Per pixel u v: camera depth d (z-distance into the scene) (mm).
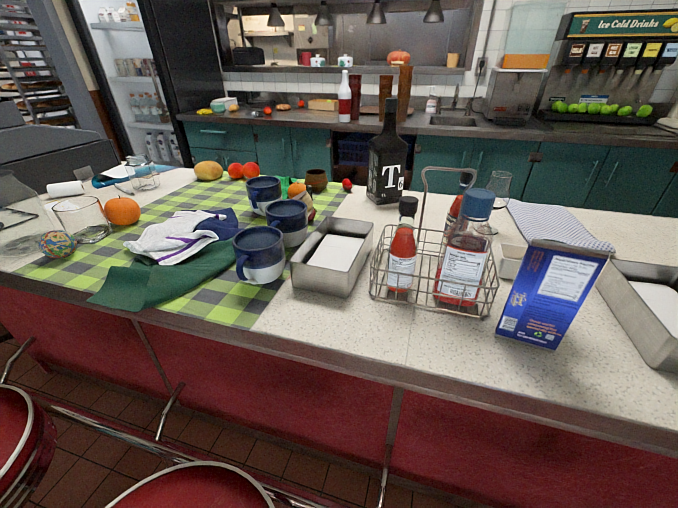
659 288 520
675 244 692
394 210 846
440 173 1952
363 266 623
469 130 1745
